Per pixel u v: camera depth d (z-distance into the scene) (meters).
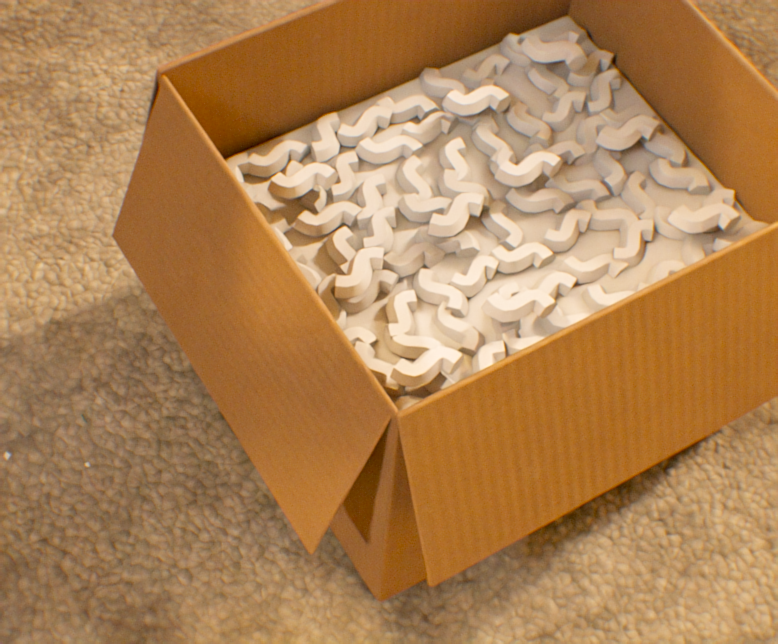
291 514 0.811
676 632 0.908
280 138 0.924
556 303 0.839
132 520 0.934
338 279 0.837
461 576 0.923
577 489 0.813
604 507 0.953
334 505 0.775
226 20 1.170
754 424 0.991
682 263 0.877
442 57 0.962
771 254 0.795
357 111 0.939
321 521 0.788
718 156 0.917
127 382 0.988
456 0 0.923
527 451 0.775
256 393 0.815
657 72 0.937
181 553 0.923
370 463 0.791
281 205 0.896
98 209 1.065
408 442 0.725
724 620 0.914
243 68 0.864
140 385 0.988
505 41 0.970
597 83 0.949
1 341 1.002
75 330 1.009
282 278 0.772
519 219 0.898
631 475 0.831
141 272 0.892
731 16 1.197
